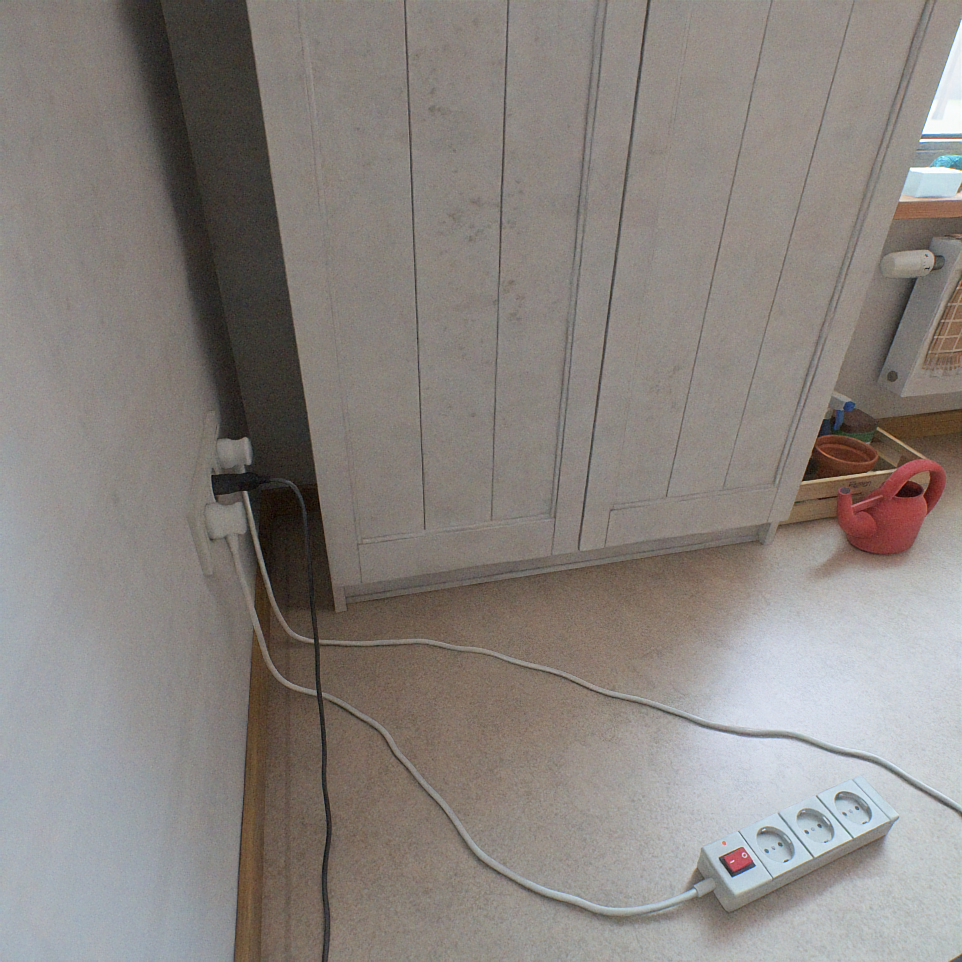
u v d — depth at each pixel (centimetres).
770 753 84.7
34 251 35.5
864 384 145.4
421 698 90.9
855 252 89.2
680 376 94.3
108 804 36.2
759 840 72.0
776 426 104.1
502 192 74.6
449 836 75.0
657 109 72.9
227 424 93.3
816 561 117.4
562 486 99.1
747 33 71.6
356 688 92.2
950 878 72.1
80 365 40.1
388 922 67.5
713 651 99.1
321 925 67.1
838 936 67.1
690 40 70.6
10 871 26.0
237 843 66.9
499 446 93.3
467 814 77.2
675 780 81.3
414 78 66.4
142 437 51.2
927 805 79.1
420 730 86.6
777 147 79.4
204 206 95.3
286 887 70.1
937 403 154.2
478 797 79.0
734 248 85.4
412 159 70.4
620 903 69.4
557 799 78.9
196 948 48.9
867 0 72.8
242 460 78.9
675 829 76.1
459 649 97.9
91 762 34.7
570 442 94.9
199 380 76.8
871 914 68.9
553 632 101.8
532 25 66.4
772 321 93.0
